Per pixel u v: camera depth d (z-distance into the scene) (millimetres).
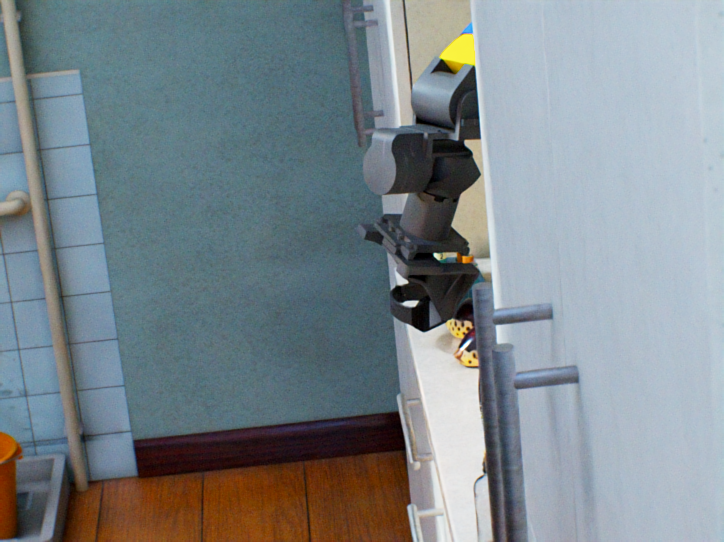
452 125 2321
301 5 3922
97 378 4146
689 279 745
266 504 4050
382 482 4095
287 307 4122
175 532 3972
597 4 890
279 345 4148
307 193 4047
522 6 1168
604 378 999
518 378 1098
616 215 904
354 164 4033
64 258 4059
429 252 2368
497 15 1310
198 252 4073
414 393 3099
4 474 3863
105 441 4193
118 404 4168
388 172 2294
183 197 4034
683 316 765
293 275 4101
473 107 2321
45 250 4006
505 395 1098
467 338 2383
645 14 774
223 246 4072
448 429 2232
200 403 4179
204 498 4100
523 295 1341
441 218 2363
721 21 681
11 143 3975
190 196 4034
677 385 794
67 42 3918
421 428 2994
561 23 1012
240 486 4136
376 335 4154
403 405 2556
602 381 1007
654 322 833
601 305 982
